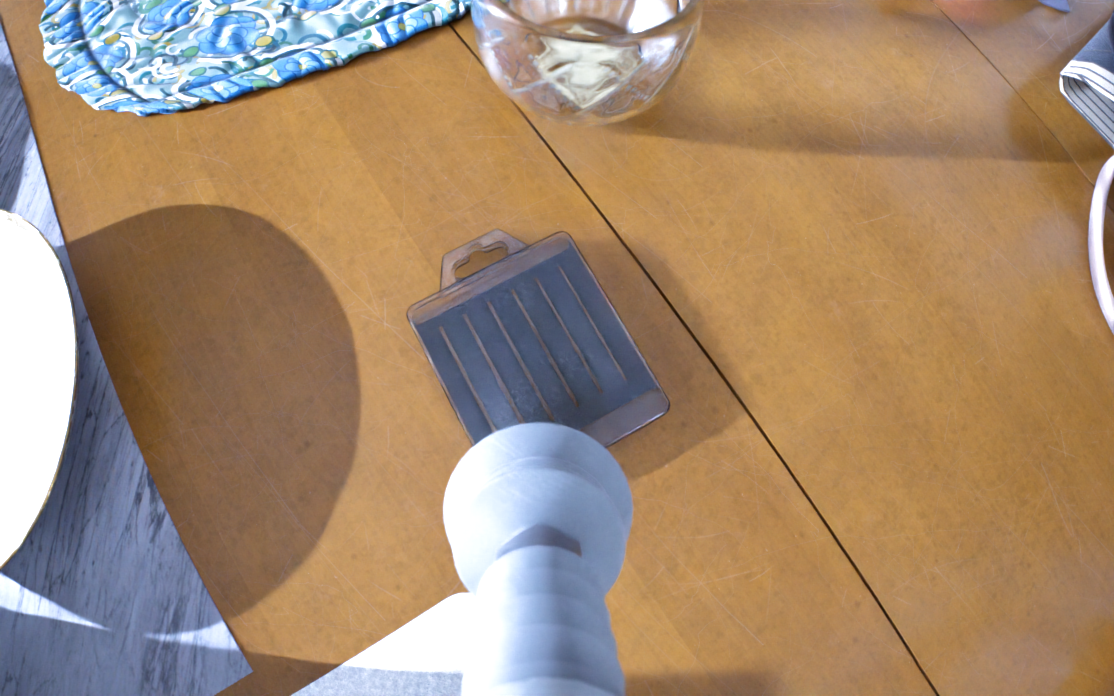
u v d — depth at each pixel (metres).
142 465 0.300
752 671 0.286
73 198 0.339
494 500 0.081
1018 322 0.337
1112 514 0.308
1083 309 0.341
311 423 0.310
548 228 0.340
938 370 0.327
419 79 0.363
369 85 0.361
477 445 0.094
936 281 0.341
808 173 0.355
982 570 0.300
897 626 0.292
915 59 0.384
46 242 0.284
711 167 0.353
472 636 0.057
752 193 0.350
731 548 0.301
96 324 0.319
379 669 0.280
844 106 0.369
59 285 0.292
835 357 0.327
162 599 0.283
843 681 0.285
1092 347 0.335
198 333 0.320
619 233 0.341
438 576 0.294
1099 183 0.359
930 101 0.375
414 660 0.281
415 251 0.335
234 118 0.354
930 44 0.388
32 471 0.277
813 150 0.359
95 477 0.297
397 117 0.356
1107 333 0.338
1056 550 0.303
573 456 0.093
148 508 0.295
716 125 0.361
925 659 0.288
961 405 0.323
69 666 0.271
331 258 0.332
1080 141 0.376
